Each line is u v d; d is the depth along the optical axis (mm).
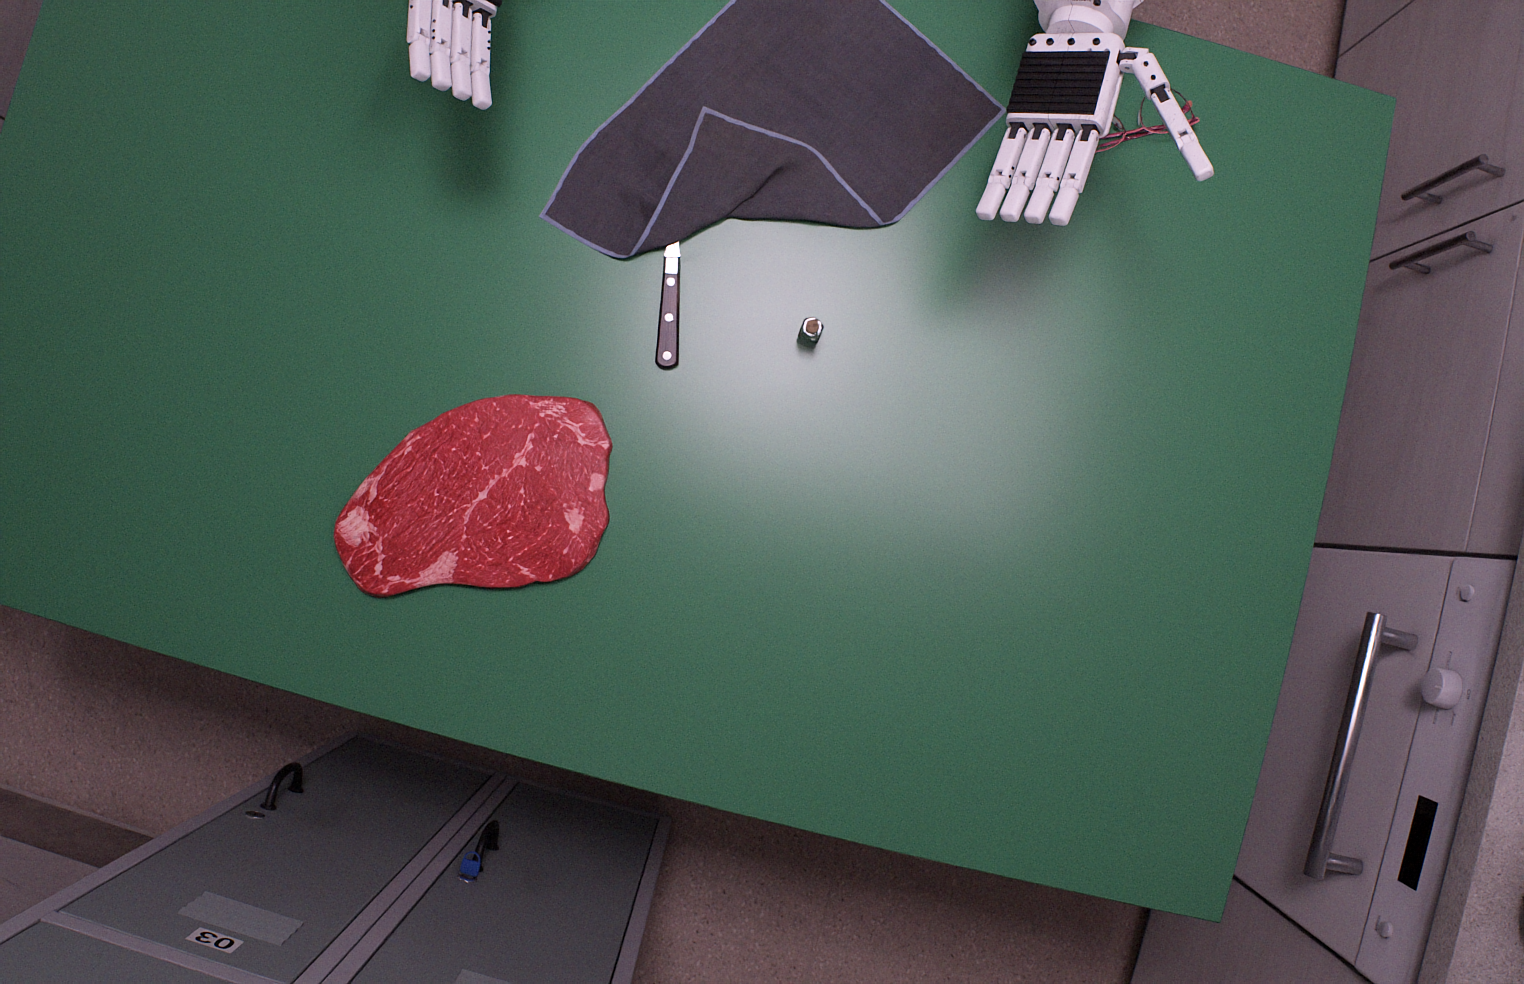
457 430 1054
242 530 1068
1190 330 1070
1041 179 858
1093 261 1074
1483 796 962
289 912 1101
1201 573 1058
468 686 1059
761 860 1849
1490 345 1181
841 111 1081
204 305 1079
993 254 1075
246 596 1064
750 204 1069
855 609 1059
